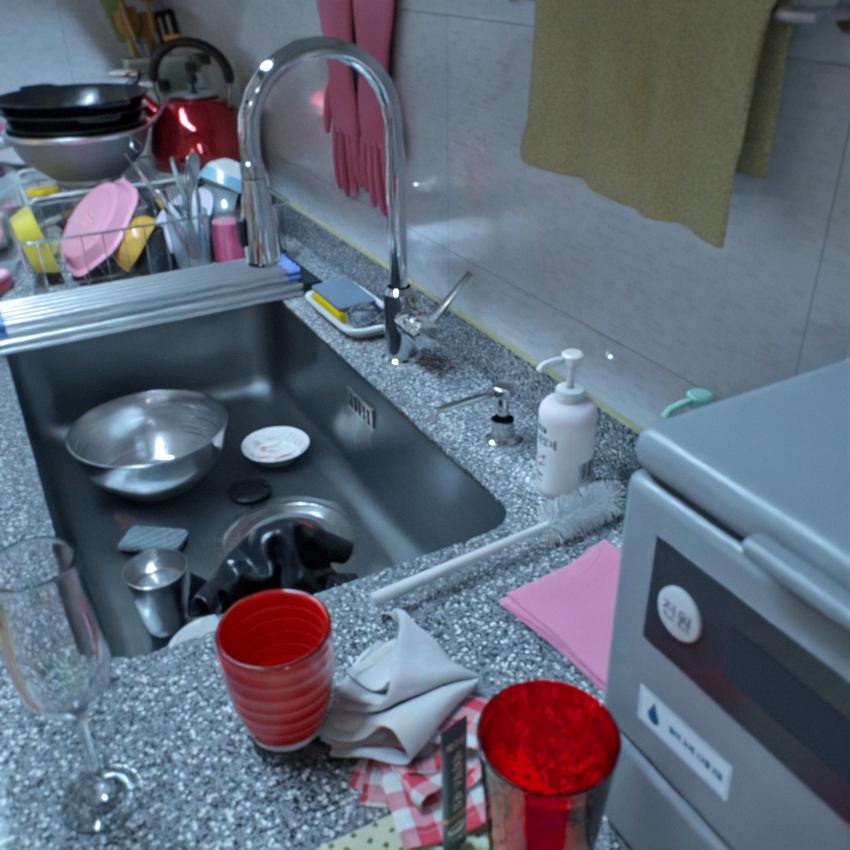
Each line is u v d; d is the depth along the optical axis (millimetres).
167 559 1070
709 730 454
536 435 1055
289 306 1446
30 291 1521
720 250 767
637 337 898
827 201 659
